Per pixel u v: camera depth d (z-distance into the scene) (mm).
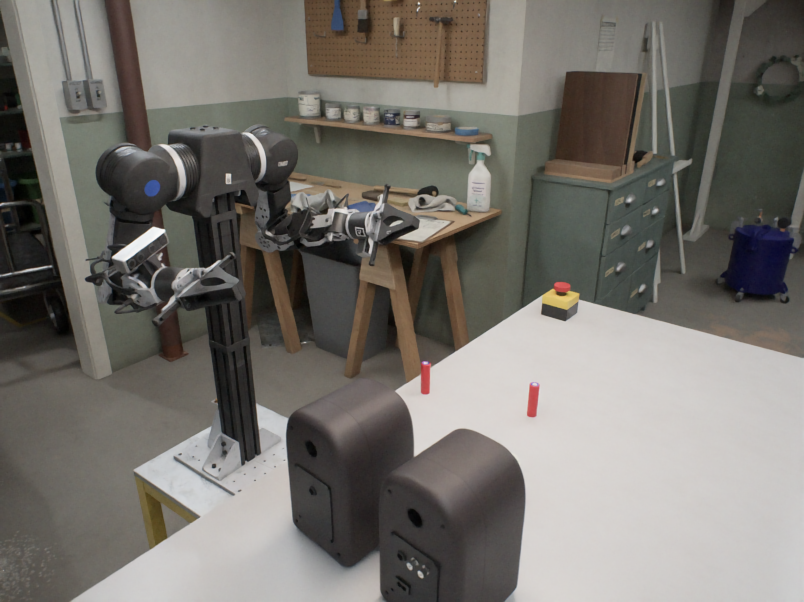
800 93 4330
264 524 871
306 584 775
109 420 2430
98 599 752
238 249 1266
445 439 721
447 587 649
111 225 1085
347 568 799
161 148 1096
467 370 1279
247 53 2938
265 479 960
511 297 2812
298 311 3404
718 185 4836
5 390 2632
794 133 4425
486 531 651
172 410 2498
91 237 2551
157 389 2647
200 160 1119
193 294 892
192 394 2611
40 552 1803
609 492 935
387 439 777
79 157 2435
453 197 2758
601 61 2979
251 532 856
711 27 4434
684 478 966
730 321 3316
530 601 753
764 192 4656
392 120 2700
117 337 2755
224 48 2833
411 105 2744
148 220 1098
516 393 1197
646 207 2914
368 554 821
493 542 669
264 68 3037
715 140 4490
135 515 1946
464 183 2700
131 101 2441
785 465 996
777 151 4523
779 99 4367
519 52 2364
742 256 3525
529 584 776
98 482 2090
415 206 2554
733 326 3258
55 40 2266
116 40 2353
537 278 2817
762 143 4566
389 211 1252
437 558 647
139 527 1898
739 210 4799
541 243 2749
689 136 4676
